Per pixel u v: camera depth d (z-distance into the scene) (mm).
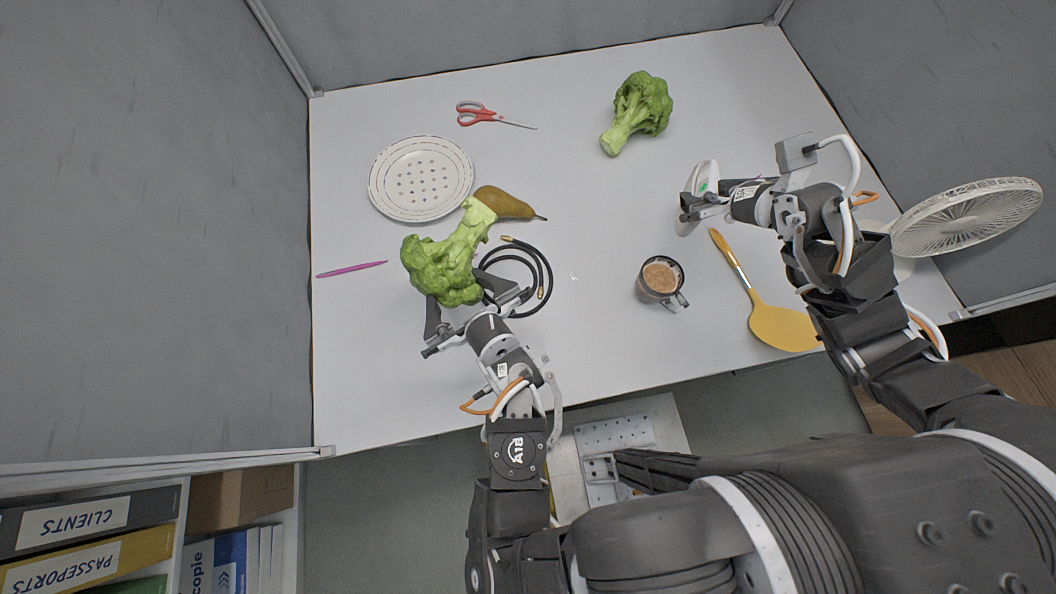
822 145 385
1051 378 879
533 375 429
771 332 687
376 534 1283
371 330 731
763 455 305
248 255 597
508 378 416
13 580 558
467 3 835
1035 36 585
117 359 361
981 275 702
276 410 580
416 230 808
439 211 797
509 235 802
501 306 525
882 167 839
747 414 1408
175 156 480
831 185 407
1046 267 619
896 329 442
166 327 423
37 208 320
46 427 297
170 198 466
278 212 712
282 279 679
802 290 455
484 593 372
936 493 212
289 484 1235
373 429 668
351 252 791
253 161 658
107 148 396
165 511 801
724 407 1417
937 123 728
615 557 227
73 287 337
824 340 485
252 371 548
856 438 301
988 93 649
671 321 732
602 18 927
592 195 835
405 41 882
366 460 1364
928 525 203
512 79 960
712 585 217
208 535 1209
